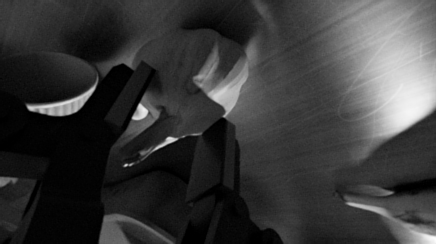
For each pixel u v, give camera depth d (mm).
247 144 178
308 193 195
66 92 187
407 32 96
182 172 242
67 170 55
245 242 78
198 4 117
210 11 117
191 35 102
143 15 131
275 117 151
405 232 188
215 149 102
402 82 110
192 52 97
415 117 120
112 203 257
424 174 143
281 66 125
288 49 117
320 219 217
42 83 178
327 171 169
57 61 173
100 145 63
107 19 141
